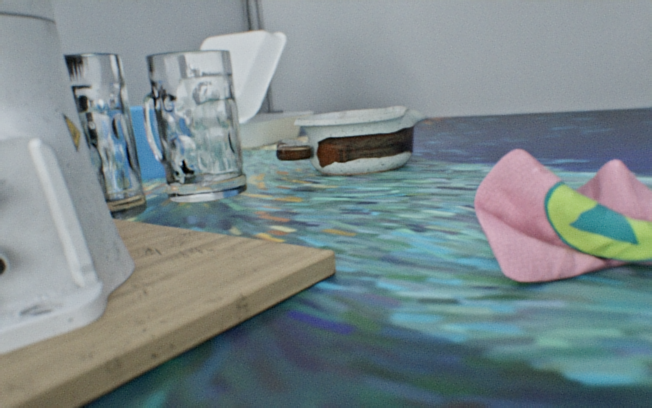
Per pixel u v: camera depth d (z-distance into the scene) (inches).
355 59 60.04
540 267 11.80
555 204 12.02
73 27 51.47
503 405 7.95
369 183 24.76
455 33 52.73
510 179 12.73
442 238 15.78
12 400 8.18
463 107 53.74
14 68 10.86
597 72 46.32
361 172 27.02
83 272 11.24
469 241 15.31
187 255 14.23
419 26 54.77
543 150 29.29
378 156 26.61
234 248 14.46
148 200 25.41
